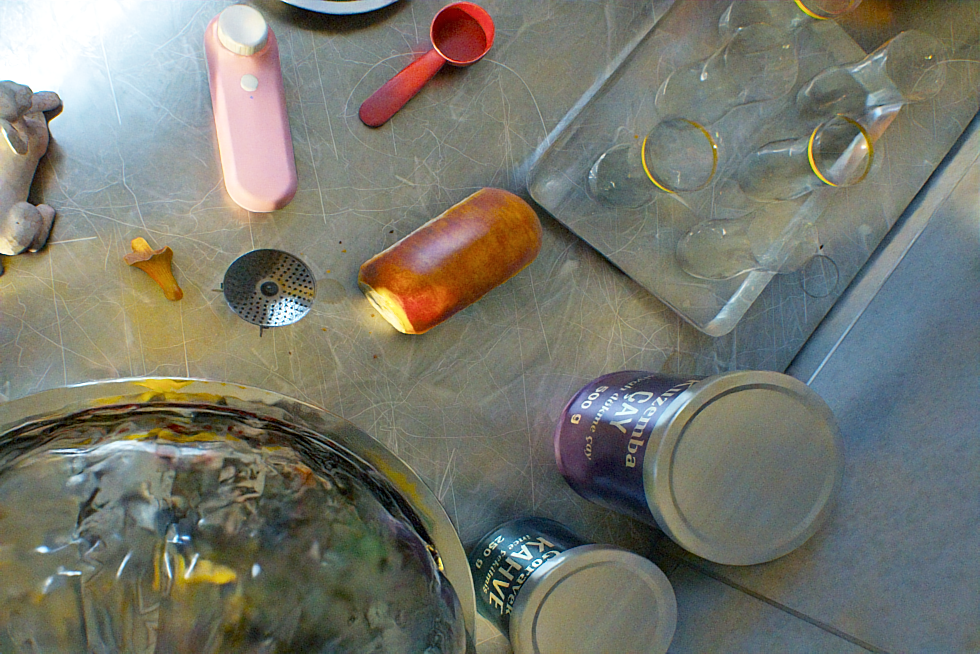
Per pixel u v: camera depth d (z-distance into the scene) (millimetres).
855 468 496
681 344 575
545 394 542
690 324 576
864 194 620
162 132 447
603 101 537
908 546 427
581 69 531
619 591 449
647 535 579
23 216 405
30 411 318
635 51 536
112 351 448
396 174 494
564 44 525
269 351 477
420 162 499
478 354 523
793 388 439
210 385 340
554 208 531
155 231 450
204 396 340
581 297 545
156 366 456
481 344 523
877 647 401
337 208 484
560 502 553
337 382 493
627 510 483
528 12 515
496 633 544
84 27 430
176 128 449
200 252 459
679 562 567
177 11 444
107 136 438
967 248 560
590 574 442
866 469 489
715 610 505
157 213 450
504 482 537
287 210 474
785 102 587
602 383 537
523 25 514
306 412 355
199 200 457
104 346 446
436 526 381
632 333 561
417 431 513
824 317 637
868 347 569
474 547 532
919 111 632
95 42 432
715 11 560
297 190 475
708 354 584
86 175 436
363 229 490
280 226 473
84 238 438
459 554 386
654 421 439
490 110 511
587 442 500
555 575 432
